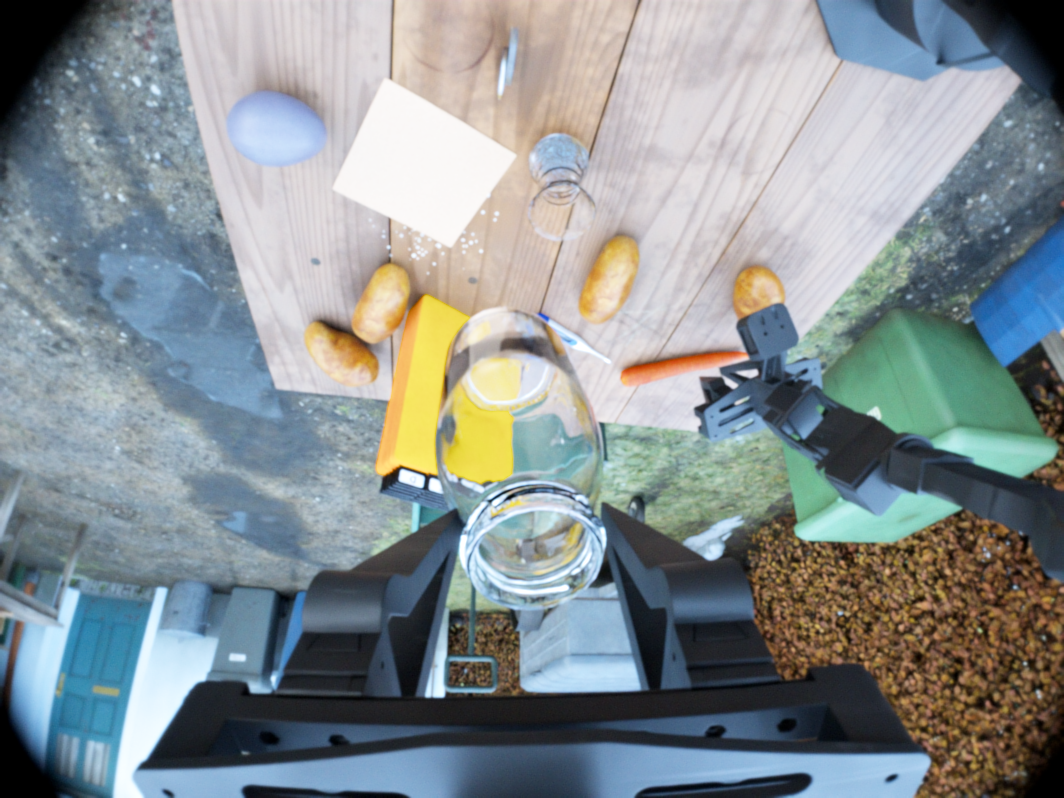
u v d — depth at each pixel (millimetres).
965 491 310
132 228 1394
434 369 589
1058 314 1391
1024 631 1836
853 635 2607
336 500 3024
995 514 286
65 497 3000
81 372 1946
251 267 575
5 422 2248
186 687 4467
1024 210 1380
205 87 404
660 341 701
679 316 661
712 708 101
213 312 1702
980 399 1560
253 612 4527
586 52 399
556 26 382
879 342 1777
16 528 3213
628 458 2646
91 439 2395
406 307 600
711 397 641
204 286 1602
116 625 4694
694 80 417
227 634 4370
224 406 2179
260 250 556
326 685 107
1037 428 1558
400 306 578
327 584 125
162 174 1261
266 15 362
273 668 4740
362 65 401
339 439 2431
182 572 4341
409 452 532
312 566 4126
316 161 471
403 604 136
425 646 155
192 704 102
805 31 380
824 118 442
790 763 84
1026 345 1498
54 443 2425
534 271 593
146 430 2332
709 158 479
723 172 491
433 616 162
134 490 2899
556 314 653
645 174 493
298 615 4604
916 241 1500
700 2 366
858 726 94
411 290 614
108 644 4593
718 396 591
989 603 1947
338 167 478
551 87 423
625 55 401
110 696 4359
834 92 421
